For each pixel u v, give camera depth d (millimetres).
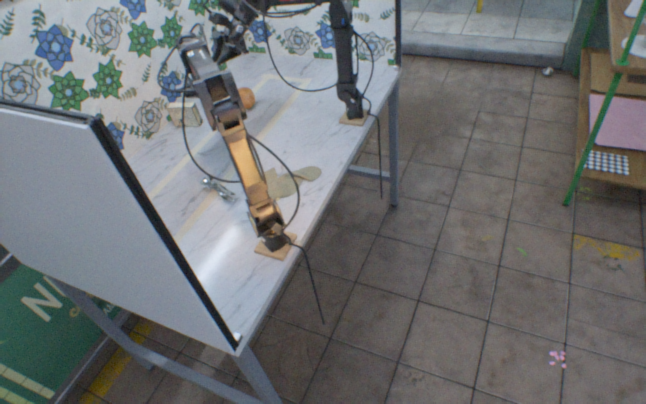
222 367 1770
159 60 1528
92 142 505
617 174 1932
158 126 1595
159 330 1932
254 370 1079
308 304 1928
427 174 2409
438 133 2652
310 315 1888
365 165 2529
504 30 3267
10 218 916
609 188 2162
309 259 2102
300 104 1604
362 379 1661
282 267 1089
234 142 959
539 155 2397
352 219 2247
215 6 1733
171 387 1736
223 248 1159
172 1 1520
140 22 1415
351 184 2433
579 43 2794
